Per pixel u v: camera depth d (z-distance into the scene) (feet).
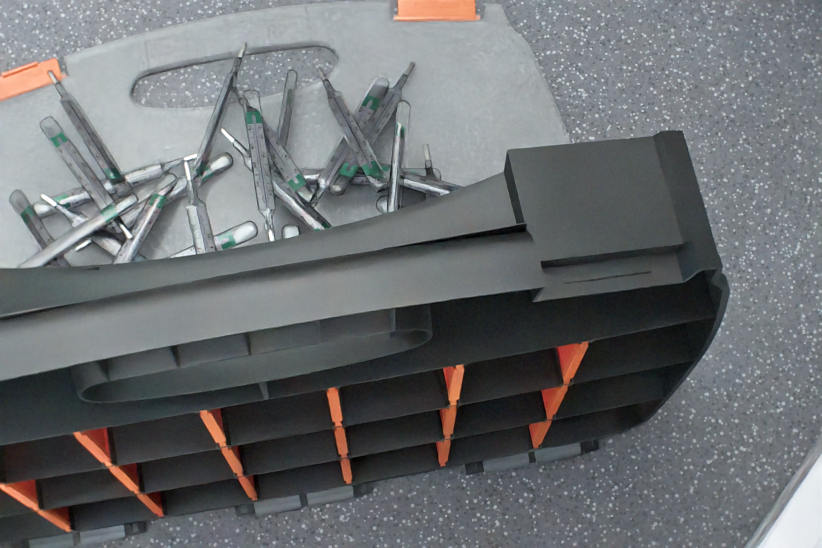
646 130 3.175
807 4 3.306
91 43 3.233
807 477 2.134
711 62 3.242
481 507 2.864
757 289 3.043
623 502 2.871
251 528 2.839
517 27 3.264
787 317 3.021
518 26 3.265
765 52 3.255
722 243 3.080
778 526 2.103
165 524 2.838
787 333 3.007
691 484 2.886
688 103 3.202
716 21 3.282
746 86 3.221
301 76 3.209
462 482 2.882
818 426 2.934
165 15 3.262
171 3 3.274
